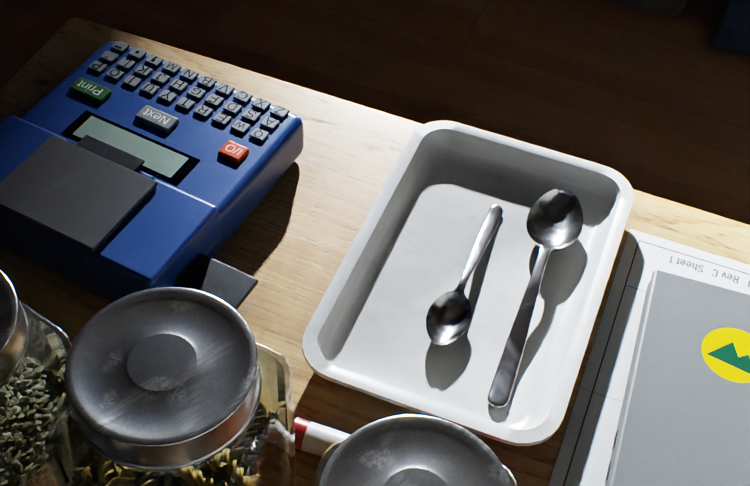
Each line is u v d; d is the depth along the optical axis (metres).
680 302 0.690
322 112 0.829
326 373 0.647
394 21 2.089
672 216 0.771
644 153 1.873
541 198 0.757
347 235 0.748
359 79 1.974
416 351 0.683
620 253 0.746
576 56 2.039
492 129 1.899
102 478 0.525
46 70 0.849
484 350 0.686
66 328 0.688
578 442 0.646
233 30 2.053
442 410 0.633
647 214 0.771
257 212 0.759
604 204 0.768
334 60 2.006
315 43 2.036
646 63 2.033
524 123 1.912
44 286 0.709
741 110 1.956
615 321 0.706
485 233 0.744
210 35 2.041
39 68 0.850
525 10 2.126
